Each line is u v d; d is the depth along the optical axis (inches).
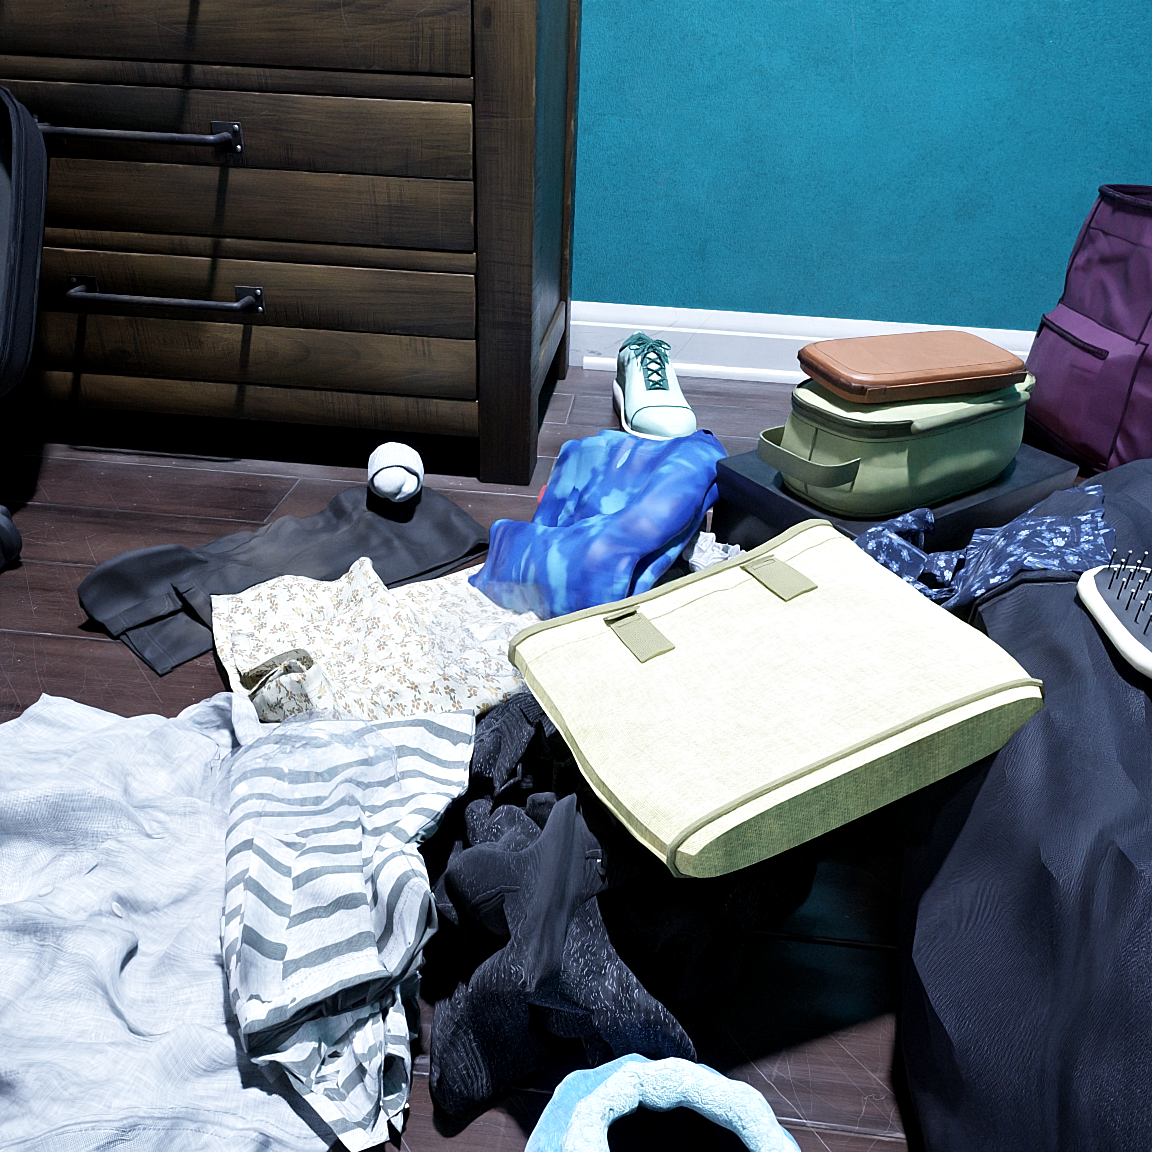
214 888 25.19
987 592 25.34
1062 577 23.80
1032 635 22.56
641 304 62.72
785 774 19.11
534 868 20.48
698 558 37.00
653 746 20.70
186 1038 20.41
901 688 20.52
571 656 24.86
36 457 48.72
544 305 51.26
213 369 46.55
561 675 24.39
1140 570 22.94
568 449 41.07
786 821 18.88
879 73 54.44
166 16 38.67
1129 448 49.04
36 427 52.06
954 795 21.69
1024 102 54.43
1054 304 59.98
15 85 40.66
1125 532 26.86
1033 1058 16.64
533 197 40.84
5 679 32.97
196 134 40.93
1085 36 52.49
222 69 39.51
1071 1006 16.06
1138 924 15.55
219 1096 20.07
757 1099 17.33
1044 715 20.05
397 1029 20.12
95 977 21.76
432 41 38.12
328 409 47.06
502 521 38.86
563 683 24.09
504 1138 20.21
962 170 56.59
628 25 54.52
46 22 39.25
